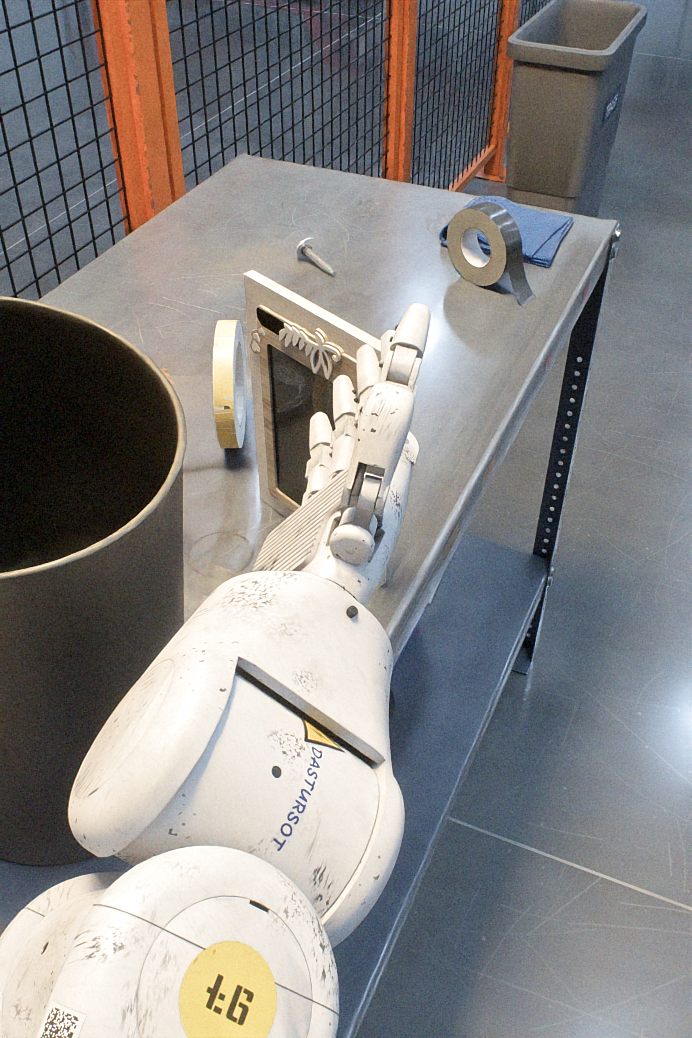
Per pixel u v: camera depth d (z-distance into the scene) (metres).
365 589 0.394
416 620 0.835
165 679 0.320
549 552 1.762
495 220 1.124
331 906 0.313
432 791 1.405
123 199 1.630
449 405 1.000
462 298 1.166
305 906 0.284
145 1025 0.243
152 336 1.100
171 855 0.272
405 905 1.276
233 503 0.884
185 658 0.320
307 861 0.308
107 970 0.244
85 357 0.562
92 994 0.241
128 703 0.339
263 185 1.417
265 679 0.332
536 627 1.895
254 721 0.313
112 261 1.238
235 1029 0.256
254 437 0.958
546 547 1.757
